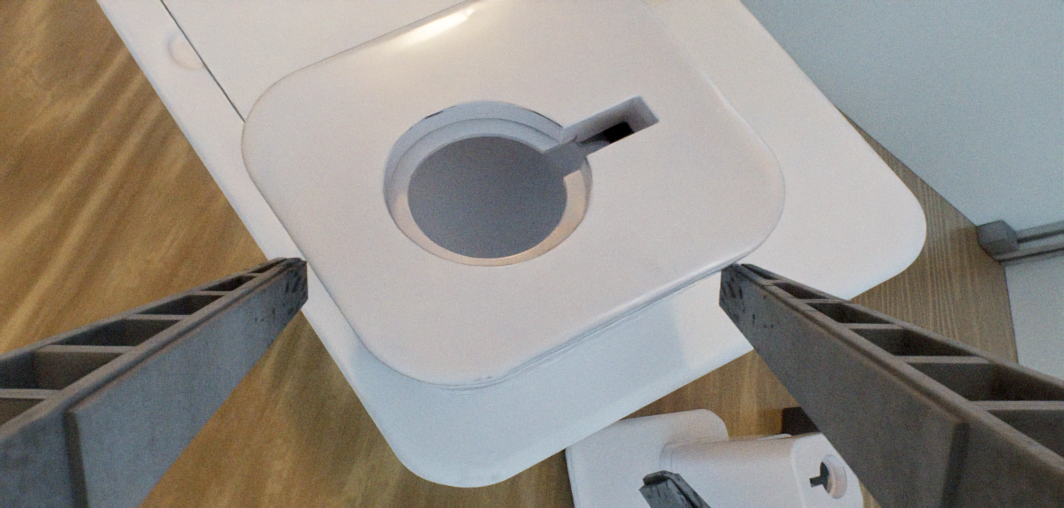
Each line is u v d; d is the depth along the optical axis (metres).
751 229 0.115
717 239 0.114
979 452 0.062
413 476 0.432
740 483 0.482
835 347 0.088
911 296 0.915
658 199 0.116
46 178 0.363
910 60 0.869
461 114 0.122
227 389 0.098
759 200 0.116
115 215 0.377
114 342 0.090
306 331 0.419
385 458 0.425
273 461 0.386
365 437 0.421
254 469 0.379
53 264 0.353
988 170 1.016
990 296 1.077
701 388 0.615
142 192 0.389
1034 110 0.905
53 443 0.062
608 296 0.111
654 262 0.113
